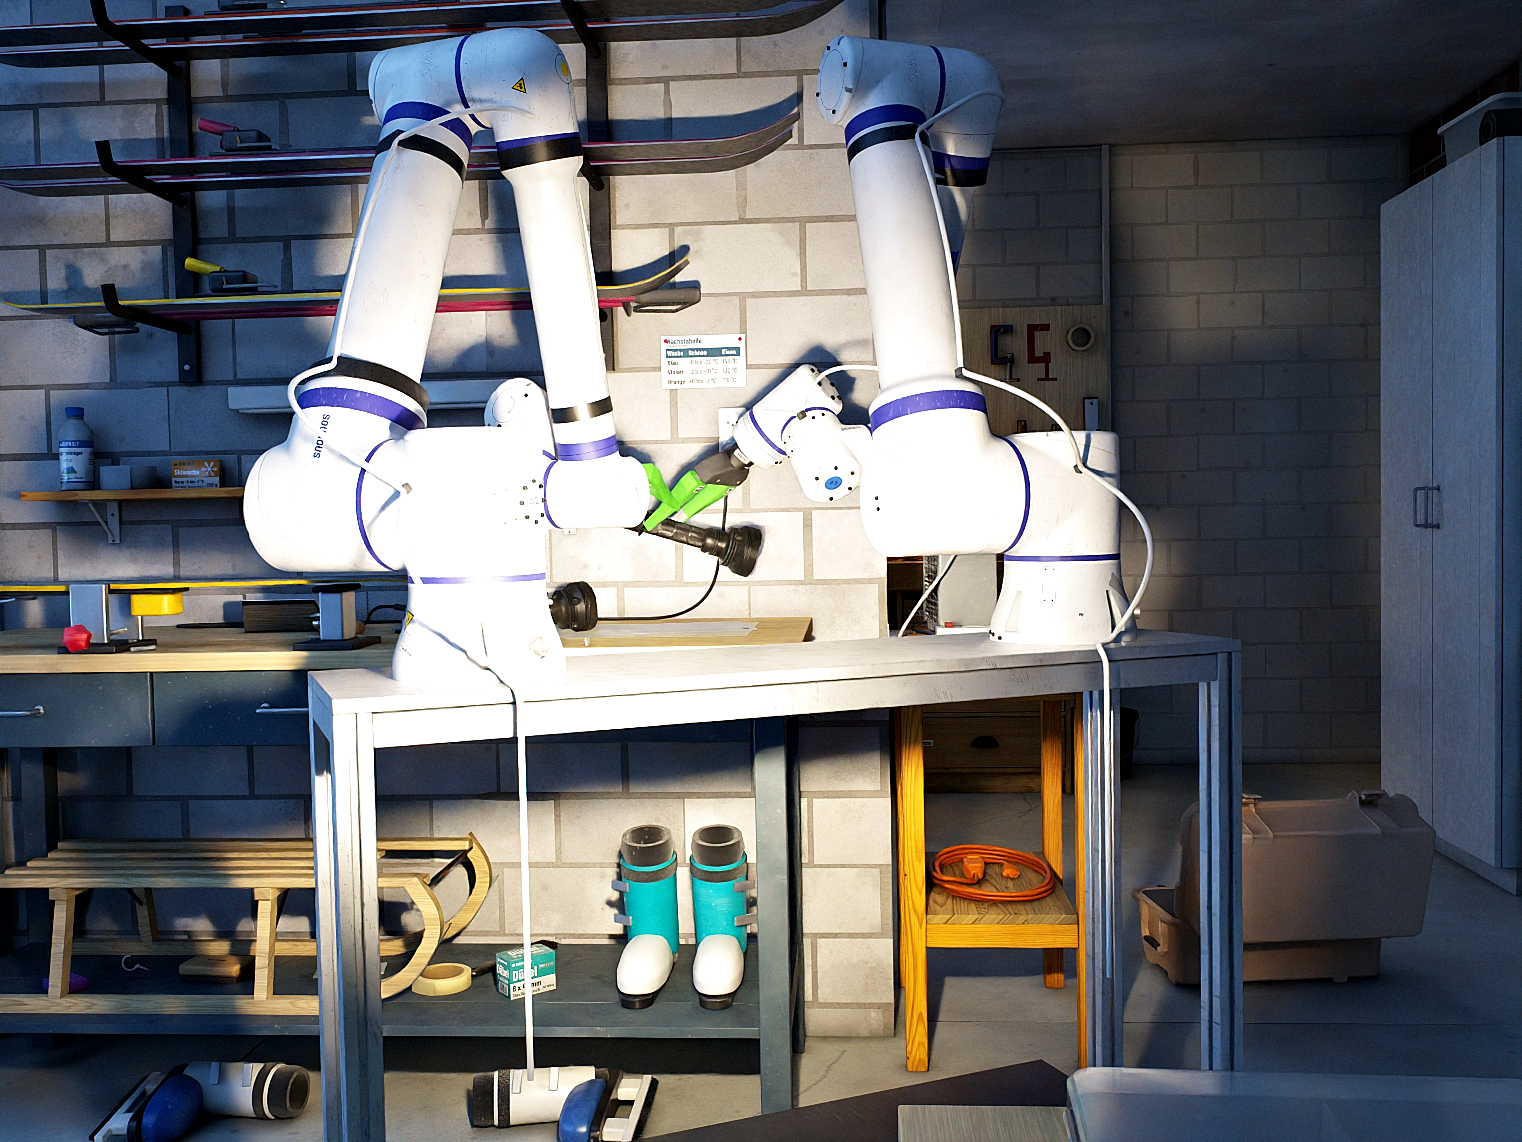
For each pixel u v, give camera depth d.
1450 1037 2.738
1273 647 5.680
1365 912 2.884
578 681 1.520
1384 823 2.860
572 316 1.871
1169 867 4.078
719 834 2.533
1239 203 5.612
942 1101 1.900
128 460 2.861
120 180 2.707
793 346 2.753
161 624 2.871
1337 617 5.656
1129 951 3.311
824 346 2.749
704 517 2.780
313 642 2.235
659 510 2.366
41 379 2.866
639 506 1.968
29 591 2.289
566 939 2.839
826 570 2.768
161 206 2.832
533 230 1.839
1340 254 5.594
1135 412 5.678
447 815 2.846
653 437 2.781
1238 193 5.611
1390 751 4.407
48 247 2.854
